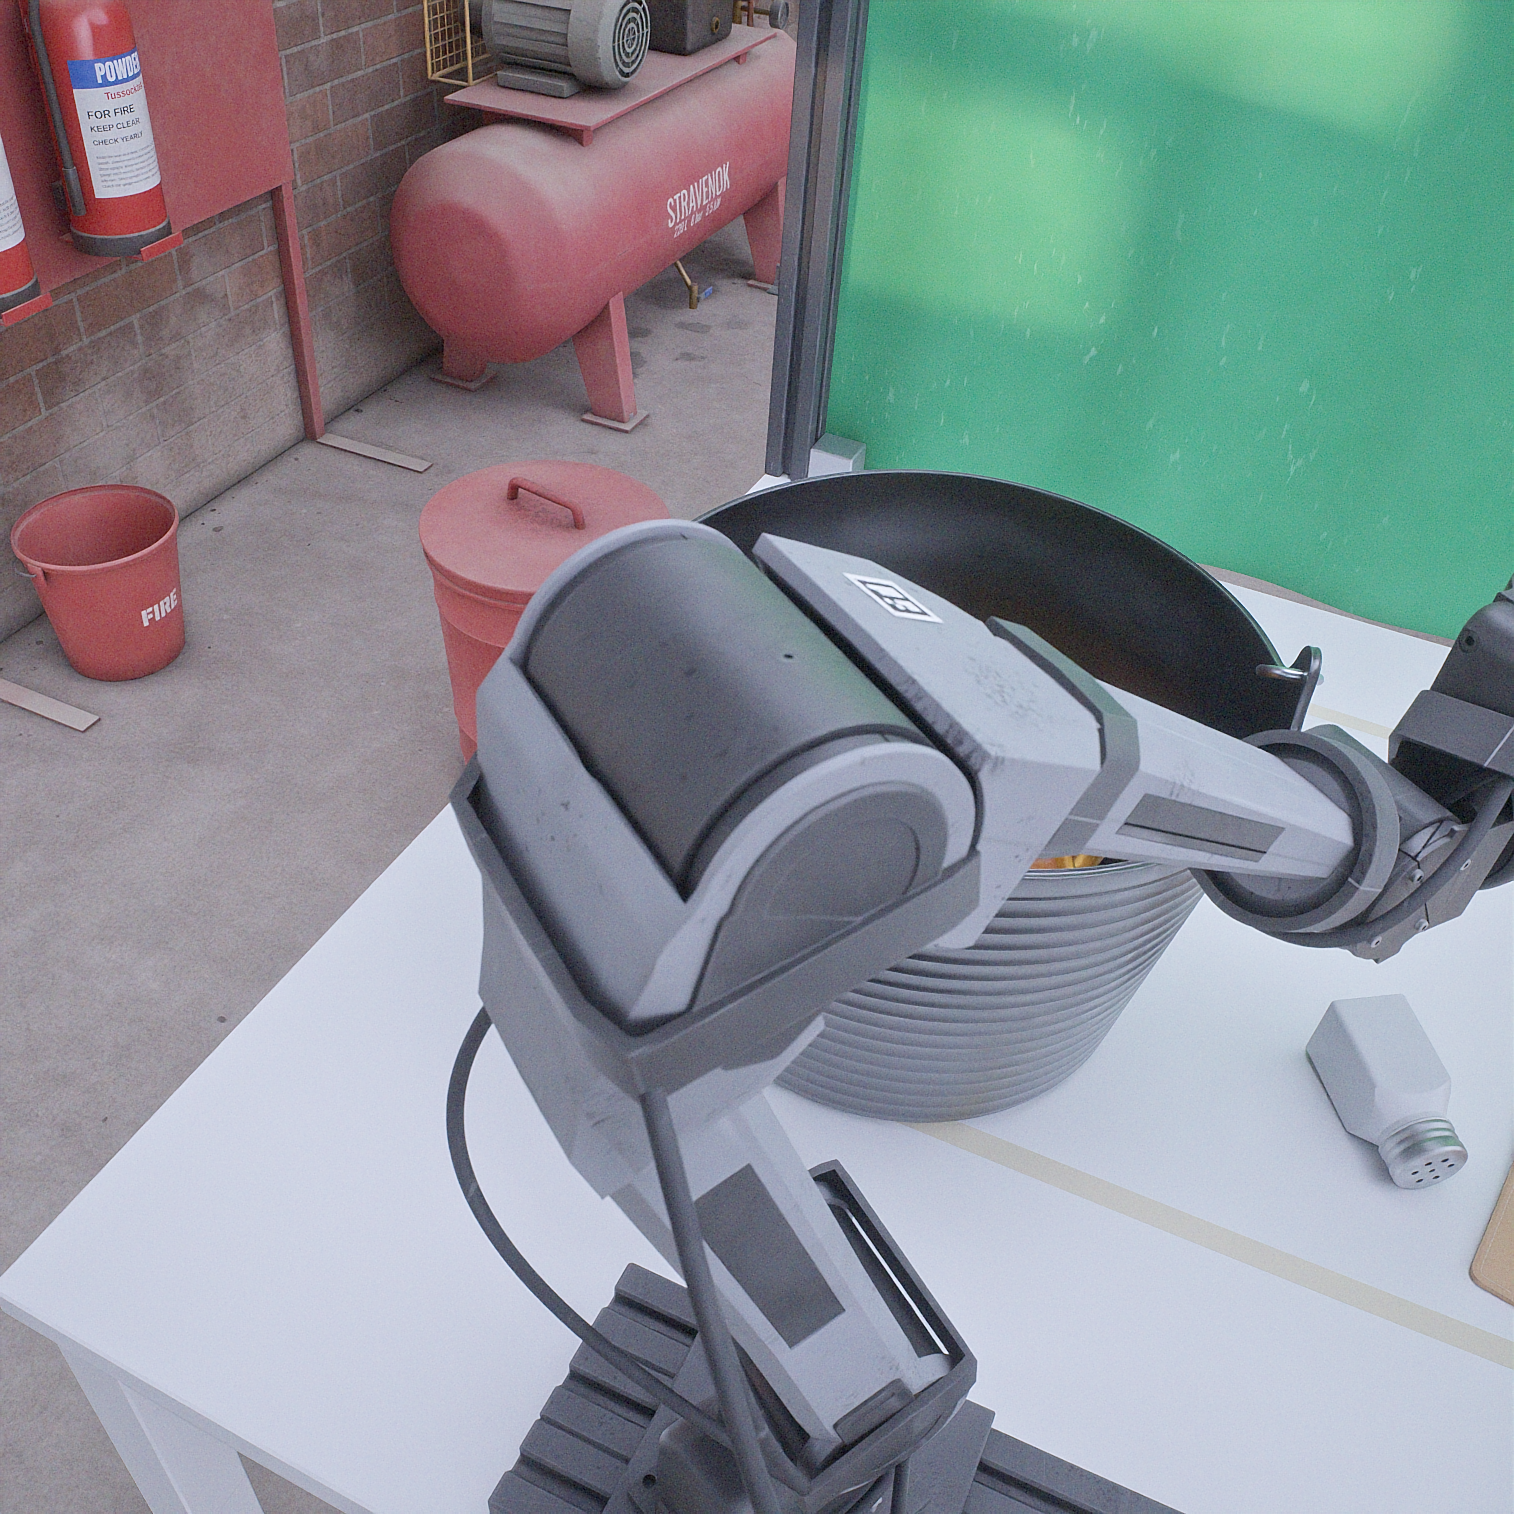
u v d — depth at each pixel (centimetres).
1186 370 109.2
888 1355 41.6
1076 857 80.4
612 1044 24.4
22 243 197.9
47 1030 181.7
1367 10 90.9
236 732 228.7
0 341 222.8
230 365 274.1
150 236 218.4
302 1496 140.2
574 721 26.4
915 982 63.5
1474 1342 66.8
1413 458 105.8
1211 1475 61.4
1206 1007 82.1
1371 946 43.9
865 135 110.1
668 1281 62.8
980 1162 73.2
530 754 26.9
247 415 283.3
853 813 23.6
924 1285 46.1
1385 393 104.6
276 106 258.0
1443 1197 73.1
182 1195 68.8
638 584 26.7
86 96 202.0
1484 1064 80.0
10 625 243.3
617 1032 24.5
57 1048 179.6
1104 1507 56.3
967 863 26.3
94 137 205.8
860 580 30.2
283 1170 70.3
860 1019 66.9
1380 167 96.4
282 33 257.8
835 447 123.3
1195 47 96.6
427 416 313.6
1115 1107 76.4
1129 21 97.3
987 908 28.0
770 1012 25.6
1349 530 111.6
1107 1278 68.6
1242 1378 65.0
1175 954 85.2
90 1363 64.1
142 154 211.7
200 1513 79.4
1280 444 110.8
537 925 26.3
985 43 101.6
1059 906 59.0
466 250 273.2
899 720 24.7
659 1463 50.5
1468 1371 65.7
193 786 218.4
